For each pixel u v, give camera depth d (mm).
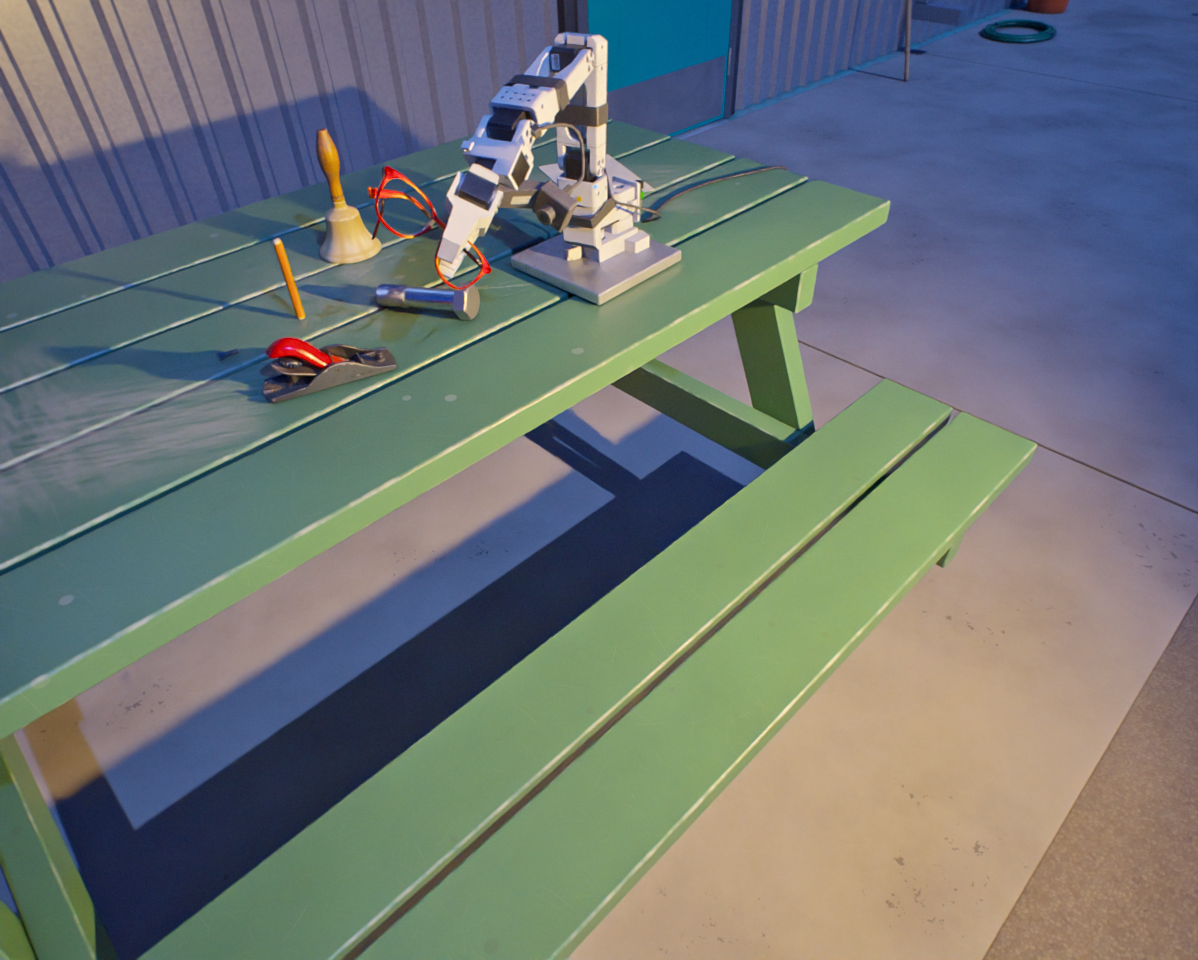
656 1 3075
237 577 650
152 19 2011
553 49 824
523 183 759
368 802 794
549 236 1115
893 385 1315
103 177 2095
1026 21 4837
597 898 721
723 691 881
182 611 627
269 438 779
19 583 639
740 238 1087
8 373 874
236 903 725
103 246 2166
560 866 743
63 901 763
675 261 1029
